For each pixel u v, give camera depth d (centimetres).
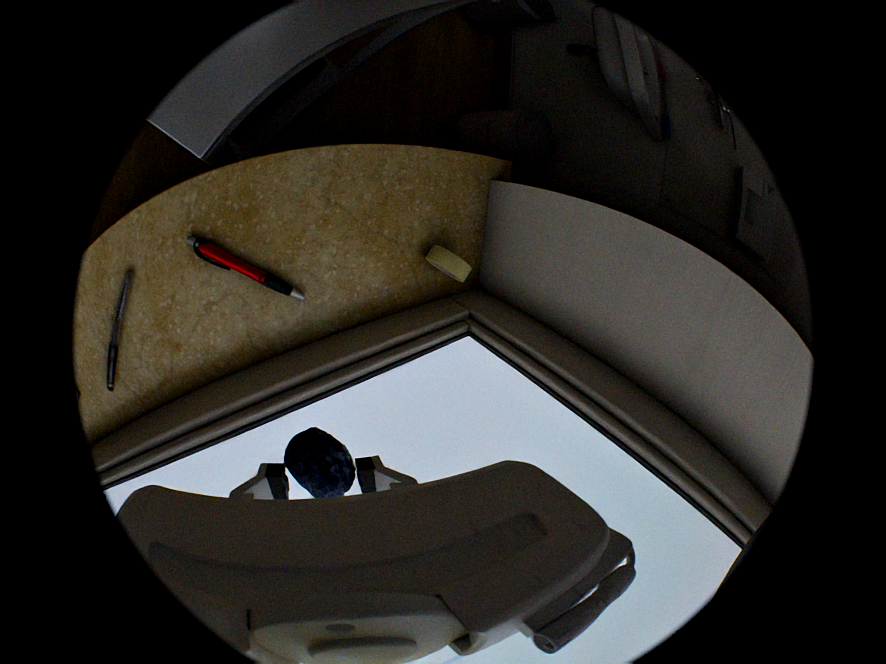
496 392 26.8
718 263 13.0
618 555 5.6
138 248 8.9
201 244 13.7
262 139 38.9
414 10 9.4
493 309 35.6
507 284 36.4
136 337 11.5
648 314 21.5
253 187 15.2
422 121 80.7
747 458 11.0
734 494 9.7
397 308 33.3
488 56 69.7
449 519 7.8
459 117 86.1
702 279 15.1
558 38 44.1
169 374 15.8
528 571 5.0
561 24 35.5
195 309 16.3
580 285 27.4
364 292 28.9
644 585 8.5
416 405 24.7
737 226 32.6
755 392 10.9
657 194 60.1
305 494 16.0
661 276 19.0
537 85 70.8
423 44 53.7
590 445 21.2
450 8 12.4
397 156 22.2
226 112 8.6
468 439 22.0
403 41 49.1
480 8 37.0
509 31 54.9
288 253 20.9
